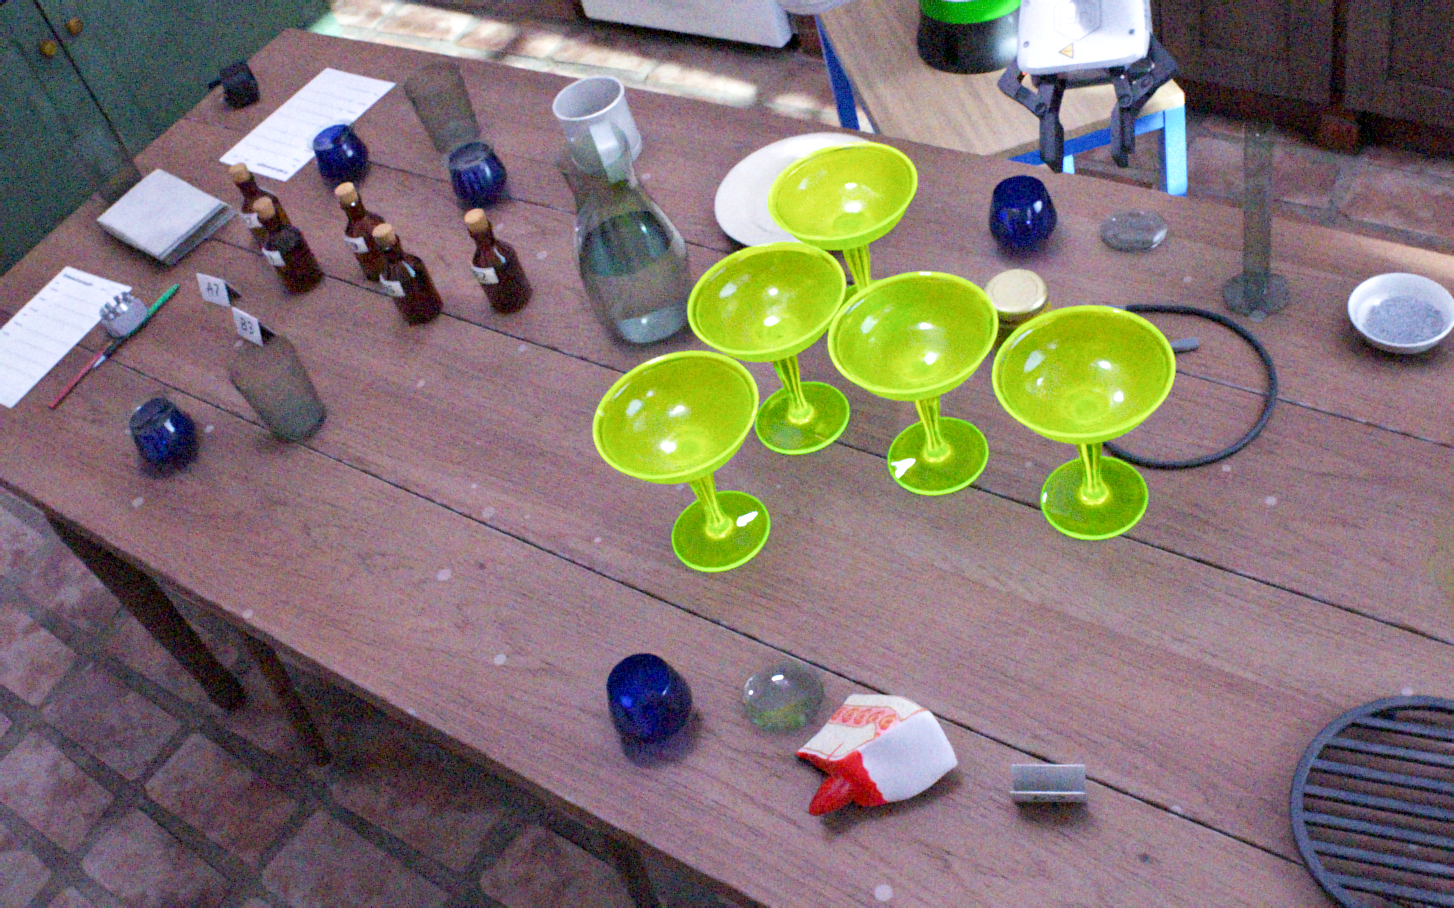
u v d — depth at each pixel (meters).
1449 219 2.333
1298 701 1.019
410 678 1.229
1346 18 2.304
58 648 2.446
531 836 1.981
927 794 1.043
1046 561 1.154
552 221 1.614
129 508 1.466
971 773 1.046
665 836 1.071
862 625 1.156
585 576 1.258
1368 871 0.924
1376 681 1.013
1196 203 1.387
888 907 0.992
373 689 1.230
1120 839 0.984
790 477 1.278
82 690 2.365
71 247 1.846
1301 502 1.130
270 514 1.408
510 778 1.167
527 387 1.440
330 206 1.748
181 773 2.197
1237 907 0.931
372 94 1.903
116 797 2.199
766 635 1.172
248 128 1.931
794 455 1.294
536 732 1.161
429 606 1.278
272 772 2.162
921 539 1.199
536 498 1.335
